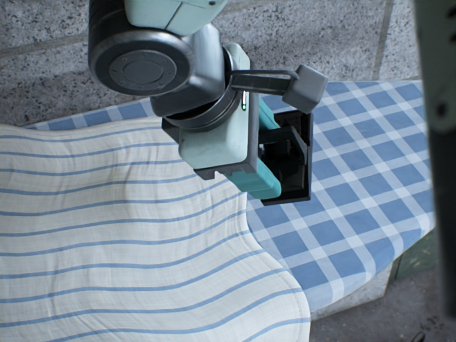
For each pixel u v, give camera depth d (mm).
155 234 843
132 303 774
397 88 1057
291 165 711
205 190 896
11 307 765
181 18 469
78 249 821
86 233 839
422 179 927
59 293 780
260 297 781
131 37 474
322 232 857
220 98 559
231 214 869
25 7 996
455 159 199
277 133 685
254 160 609
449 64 203
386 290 1902
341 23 1239
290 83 550
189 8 461
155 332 744
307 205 887
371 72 1343
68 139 949
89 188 891
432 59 209
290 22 1194
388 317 1843
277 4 1161
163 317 762
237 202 883
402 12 1281
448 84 203
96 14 495
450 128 201
